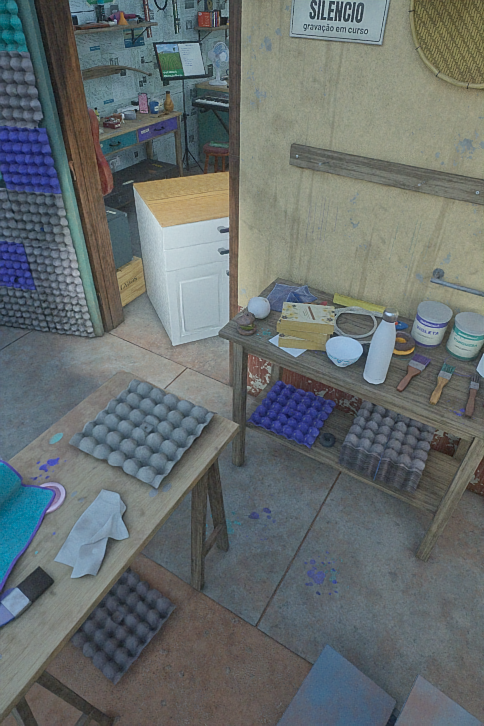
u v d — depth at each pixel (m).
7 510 1.152
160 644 1.626
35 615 0.974
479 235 1.517
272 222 1.895
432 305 1.626
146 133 4.054
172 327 2.784
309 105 1.572
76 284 2.673
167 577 1.803
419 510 2.040
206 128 5.228
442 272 1.642
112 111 4.196
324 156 1.619
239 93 1.675
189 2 4.535
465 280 1.619
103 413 1.373
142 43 4.222
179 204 2.566
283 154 1.713
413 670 1.575
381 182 1.567
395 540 1.931
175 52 4.349
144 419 1.355
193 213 2.478
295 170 1.723
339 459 1.852
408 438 1.804
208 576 1.802
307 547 1.900
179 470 1.259
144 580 1.793
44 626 0.959
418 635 1.658
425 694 1.135
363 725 1.272
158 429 1.331
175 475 1.246
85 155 2.348
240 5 1.514
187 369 2.712
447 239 1.576
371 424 1.850
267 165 1.770
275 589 1.773
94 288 2.727
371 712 1.295
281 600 1.739
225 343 2.904
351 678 1.355
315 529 1.961
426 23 1.276
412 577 1.815
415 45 1.294
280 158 1.728
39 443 1.319
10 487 1.121
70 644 1.621
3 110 2.114
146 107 4.211
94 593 1.011
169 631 1.658
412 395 1.467
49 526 1.127
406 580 1.806
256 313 1.723
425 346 1.643
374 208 1.647
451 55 1.289
